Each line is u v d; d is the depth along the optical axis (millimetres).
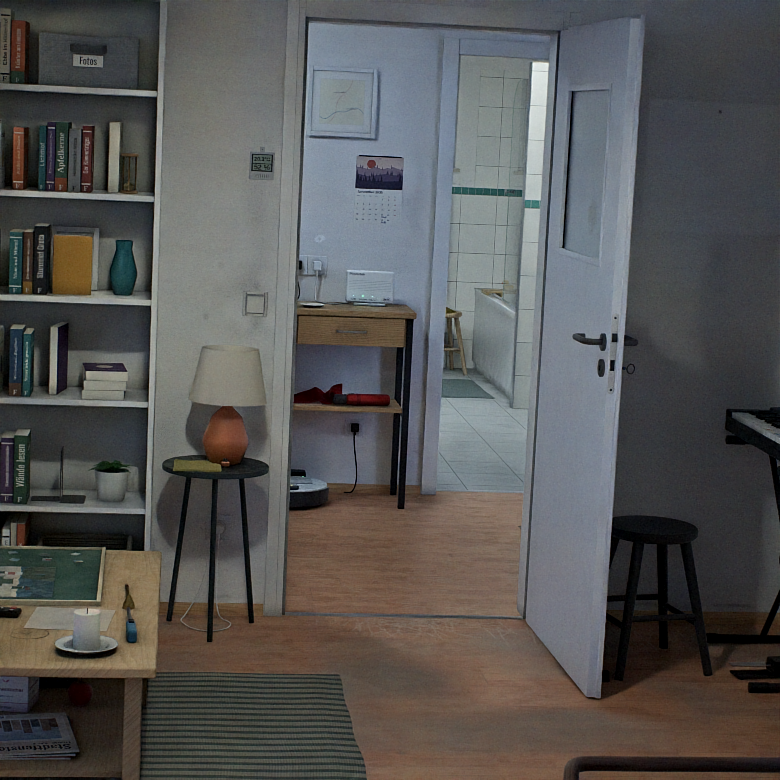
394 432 8314
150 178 5961
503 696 5471
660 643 6062
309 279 8215
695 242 6214
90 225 5961
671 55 6112
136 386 6054
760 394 6317
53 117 5899
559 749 5025
